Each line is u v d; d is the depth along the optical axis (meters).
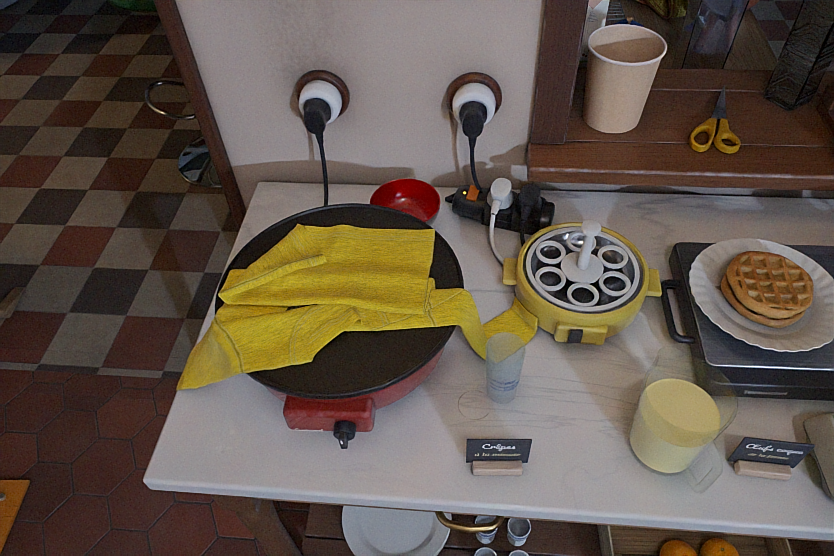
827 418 0.732
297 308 0.807
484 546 1.403
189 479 0.785
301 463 0.793
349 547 1.413
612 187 1.098
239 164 1.134
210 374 0.836
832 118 1.011
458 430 0.814
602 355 0.880
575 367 0.869
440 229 1.053
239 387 0.868
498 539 1.412
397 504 0.768
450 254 0.874
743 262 0.867
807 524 0.722
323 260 0.863
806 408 0.816
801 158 0.980
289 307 0.821
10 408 1.854
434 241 0.892
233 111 1.047
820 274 0.877
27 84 3.004
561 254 0.920
